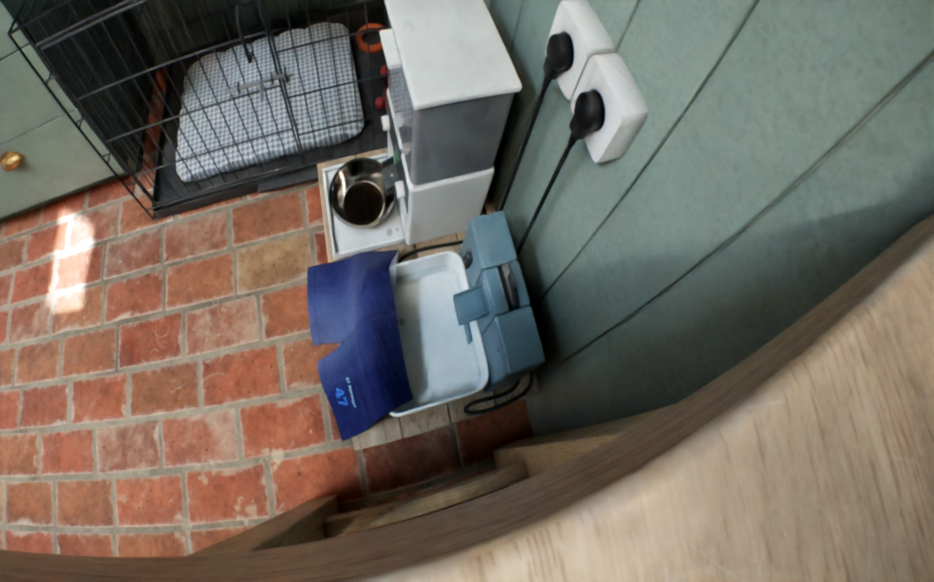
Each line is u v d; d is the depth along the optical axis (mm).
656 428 81
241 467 830
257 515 788
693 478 53
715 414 61
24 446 809
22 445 809
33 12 644
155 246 1050
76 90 813
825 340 60
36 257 1042
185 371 914
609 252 486
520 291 618
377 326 704
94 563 75
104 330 952
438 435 856
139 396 885
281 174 1106
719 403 68
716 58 265
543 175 650
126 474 808
